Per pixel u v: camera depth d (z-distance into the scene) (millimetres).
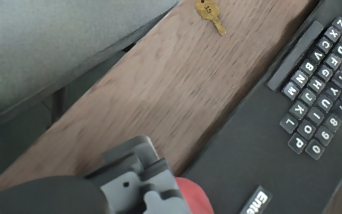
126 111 442
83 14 751
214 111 461
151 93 455
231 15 516
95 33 739
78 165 411
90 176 171
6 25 720
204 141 445
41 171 402
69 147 416
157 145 434
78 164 411
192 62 480
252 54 499
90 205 76
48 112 1101
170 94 459
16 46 709
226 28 507
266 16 525
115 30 753
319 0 552
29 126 1078
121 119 437
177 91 462
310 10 543
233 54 494
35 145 410
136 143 182
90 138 423
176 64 475
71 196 81
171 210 162
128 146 182
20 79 686
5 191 92
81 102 436
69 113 429
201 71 477
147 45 477
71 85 1142
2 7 732
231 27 509
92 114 433
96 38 738
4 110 673
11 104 677
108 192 160
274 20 525
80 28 738
